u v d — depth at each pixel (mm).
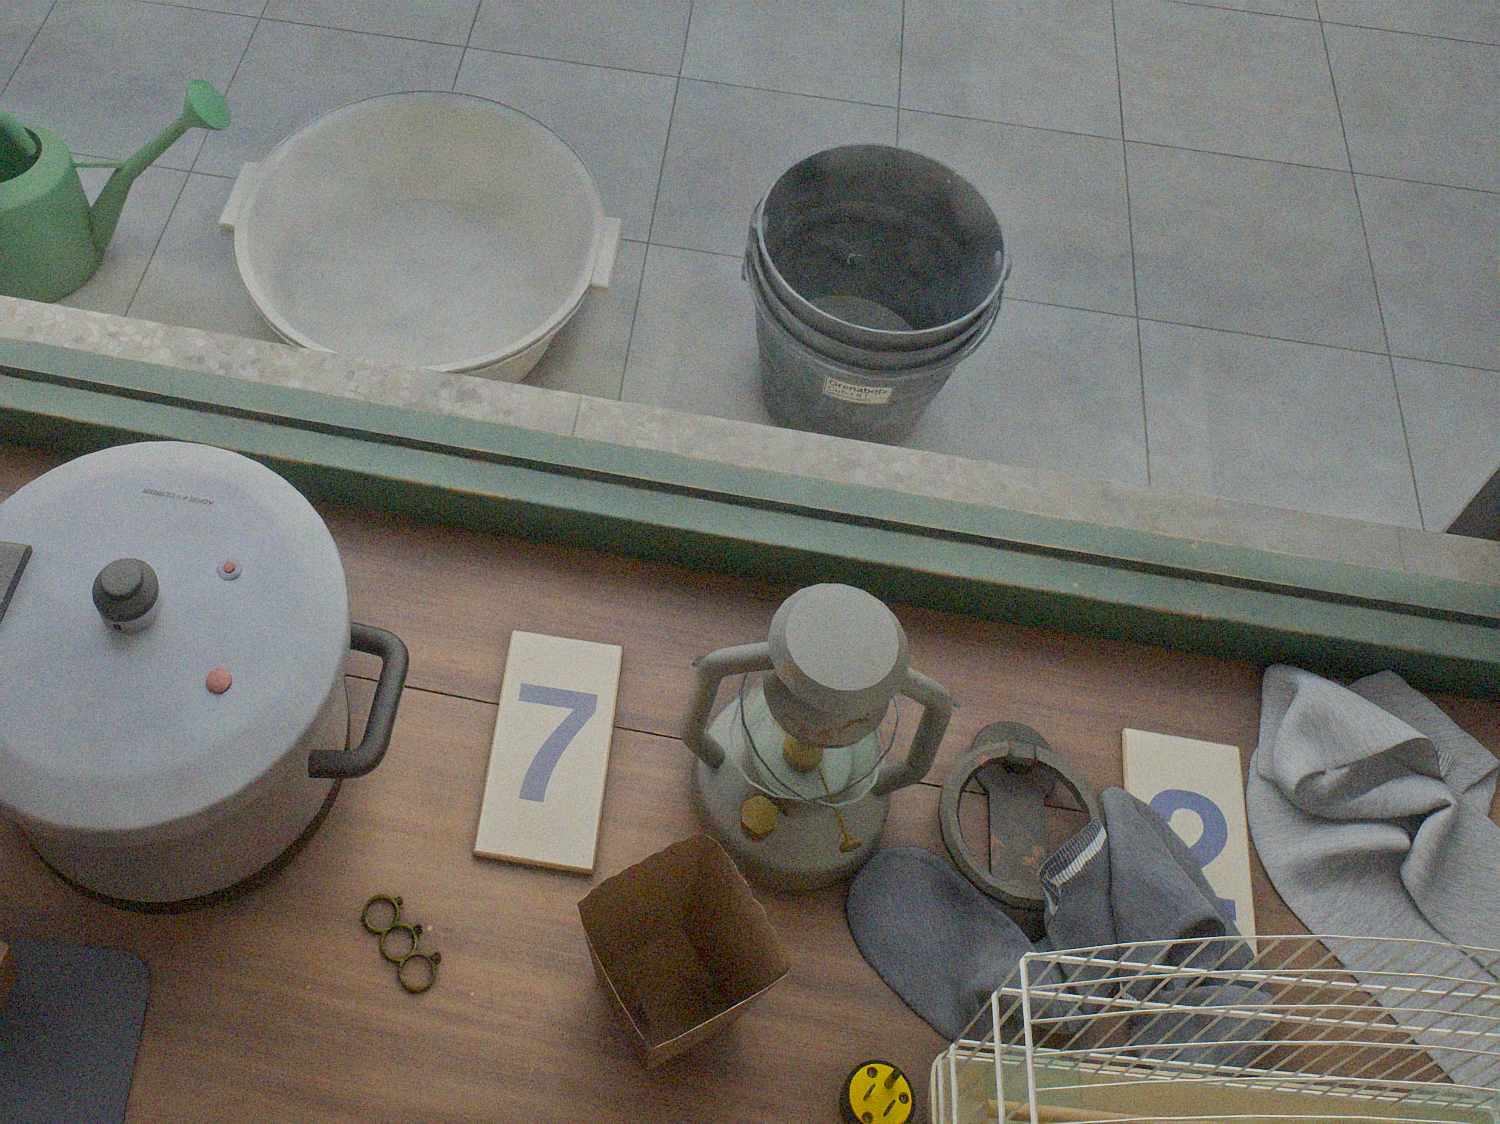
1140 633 1079
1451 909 961
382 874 985
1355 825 994
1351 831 985
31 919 964
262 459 1139
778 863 957
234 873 943
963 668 1079
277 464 1140
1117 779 1026
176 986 939
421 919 967
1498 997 713
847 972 946
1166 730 1048
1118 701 1062
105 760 847
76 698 868
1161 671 1077
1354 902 968
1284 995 933
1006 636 1095
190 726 859
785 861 956
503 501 1115
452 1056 914
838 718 874
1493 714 1053
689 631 1098
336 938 959
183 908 956
